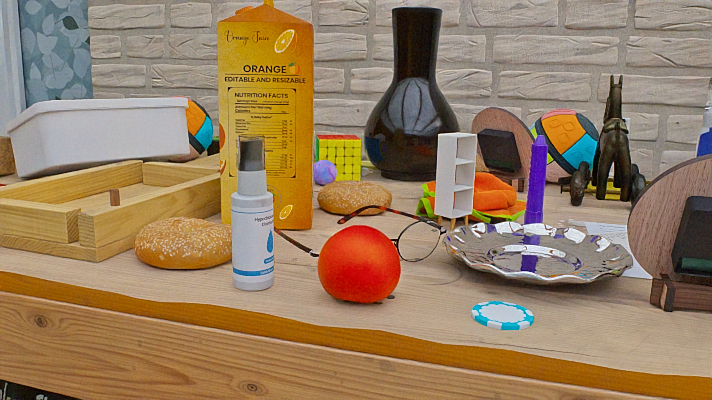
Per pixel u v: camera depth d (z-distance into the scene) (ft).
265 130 1.787
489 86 3.342
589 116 3.217
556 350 1.087
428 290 1.369
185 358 1.326
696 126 3.063
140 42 3.947
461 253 1.493
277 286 1.373
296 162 1.813
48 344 1.448
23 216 1.557
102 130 2.291
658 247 1.295
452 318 1.213
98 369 1.414
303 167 1.818
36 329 1.450
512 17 3.226
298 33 1.732
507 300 1.316
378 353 1.183
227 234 1.516
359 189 2.201
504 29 3.255
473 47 3.318
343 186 2.196
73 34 4.526
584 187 2.269
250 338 1.263
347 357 1.202
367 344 1.186
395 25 2.696
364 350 1.190
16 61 4.659
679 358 1.047
